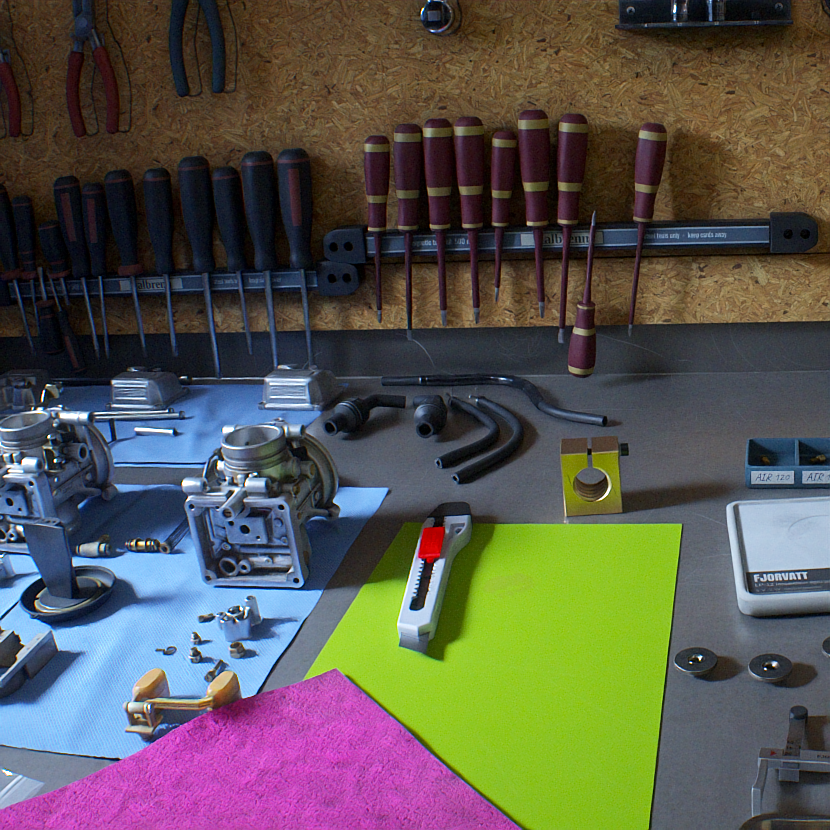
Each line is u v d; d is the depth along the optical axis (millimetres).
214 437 918
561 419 961
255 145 1004
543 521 752
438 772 469
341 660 568
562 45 973
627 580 664
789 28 965
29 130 1000
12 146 1005
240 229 1002
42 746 466
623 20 962
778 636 597
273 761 469
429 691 542
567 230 996
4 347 1092
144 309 1058
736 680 554
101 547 677
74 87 958
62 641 567
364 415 937
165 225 996
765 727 512
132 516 749
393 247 1012
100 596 605
